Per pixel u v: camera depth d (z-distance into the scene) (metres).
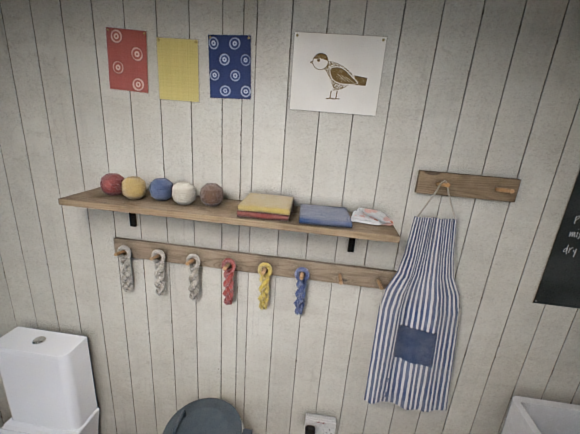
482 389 1.307
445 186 0.988
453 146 1.043
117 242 1.283
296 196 1.156
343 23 0.975
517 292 1.165
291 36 1.004
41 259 1.376
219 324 1.366
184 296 1.345
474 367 1.280
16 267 1.405
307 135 1.087
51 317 1.467
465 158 1.049
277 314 1.316
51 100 1.158
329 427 1.421
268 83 1.052
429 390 1.224
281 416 1.480
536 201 1.063
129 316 1.411
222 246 1.253
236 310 1.334
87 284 1.386
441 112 1.017
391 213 1.133
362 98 1.029
